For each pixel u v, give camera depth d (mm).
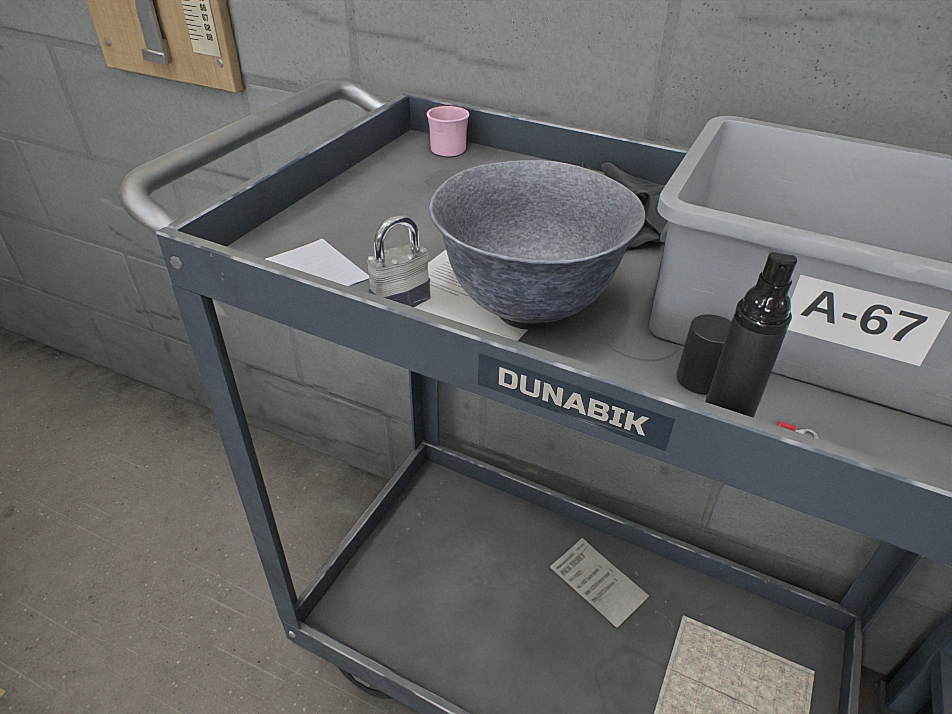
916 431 468
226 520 1371
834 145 563
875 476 387
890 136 690
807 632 1024
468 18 804
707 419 418
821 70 682
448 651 990
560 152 794
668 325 529
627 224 510
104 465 1476
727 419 413
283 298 545
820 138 565
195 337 641
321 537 1344
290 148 1037
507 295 479
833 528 1015
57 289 1591
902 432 467
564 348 531
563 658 985
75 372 1707
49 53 1144
